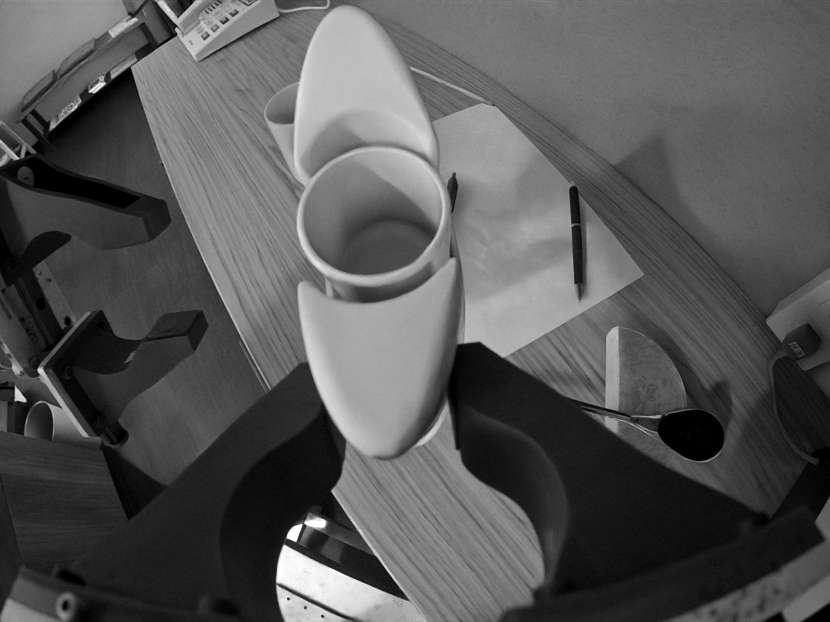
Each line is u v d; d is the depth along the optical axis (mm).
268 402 82
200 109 545
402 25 566
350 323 84
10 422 1179
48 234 116
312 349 82
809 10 130
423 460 321
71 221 103
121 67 2124
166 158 509
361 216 144
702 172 310
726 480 277
